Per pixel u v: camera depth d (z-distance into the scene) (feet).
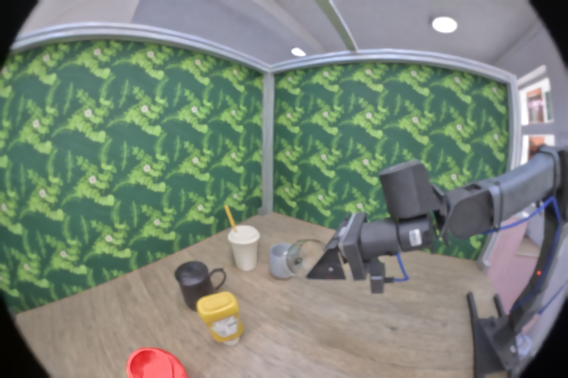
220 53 1.631
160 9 3.055
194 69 1.548
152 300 1.024
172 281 1.317
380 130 1.856
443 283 1.144
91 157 0.872
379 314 1.038
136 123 1.197
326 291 1.378
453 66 1.037
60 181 0.610
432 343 0.591
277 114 2.640
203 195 2.018
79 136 0.731
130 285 1.083
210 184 2.084
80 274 0.711
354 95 1.932
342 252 0.731
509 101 0.660
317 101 2.231
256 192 2.856
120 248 1.160
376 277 0.743
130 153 1.206
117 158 1.100
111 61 0.776
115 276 1.069
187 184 1.809
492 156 1.025
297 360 0.739
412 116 1.589
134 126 1.187
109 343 0.427
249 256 1.585
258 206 2.955
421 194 0.542
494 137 0.962
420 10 2.683
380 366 0.585
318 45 6.986
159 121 1.396
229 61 1.893
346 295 1.307
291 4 4.119
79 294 0.628
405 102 1.595
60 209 0.610
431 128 1.483
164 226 1.608
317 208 2.576
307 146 2.468
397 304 1.092
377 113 1.827
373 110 1.846
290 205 2.852
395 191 0.603
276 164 2.847
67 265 0.597
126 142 1.151
